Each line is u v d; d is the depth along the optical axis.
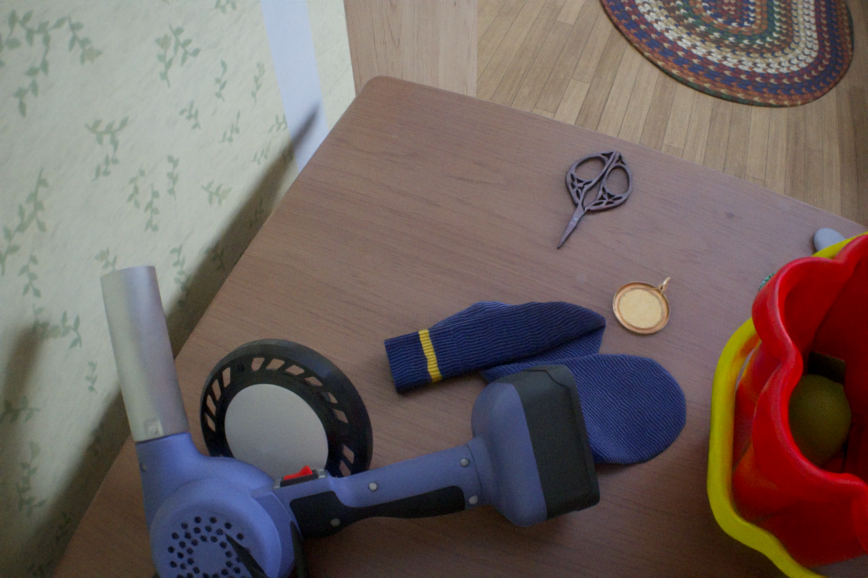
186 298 0.533
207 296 0.564
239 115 0.524
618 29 1.924
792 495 0.264
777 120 1.701
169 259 0.495
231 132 0.521
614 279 0.498
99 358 0.442
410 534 0.396
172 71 0.426
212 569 0.306
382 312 0.486
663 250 0.512
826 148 1.642
